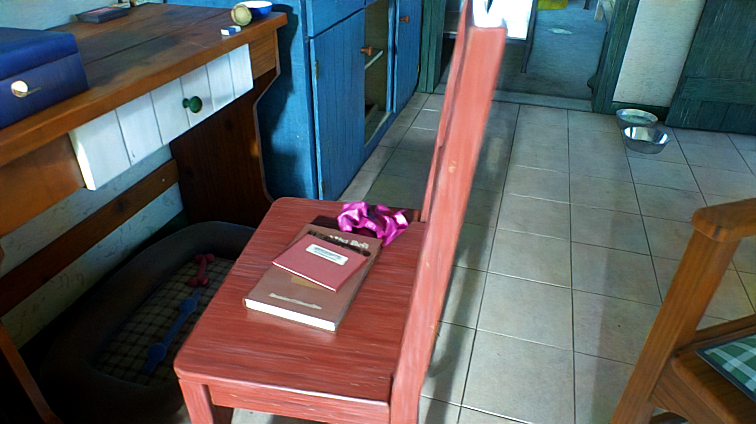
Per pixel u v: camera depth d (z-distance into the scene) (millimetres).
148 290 1409
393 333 785
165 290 1434
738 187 2083
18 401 908
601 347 1348
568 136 2497
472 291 1531
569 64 3516
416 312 582
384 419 721
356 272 871
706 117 2519
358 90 1906
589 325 1416
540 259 1666
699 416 738
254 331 785
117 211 1436
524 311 1461
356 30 1768
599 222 1854
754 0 2213
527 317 1441
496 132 2525
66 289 1335
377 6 2254
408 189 2042
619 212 1913
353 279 855
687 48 2474
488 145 2397
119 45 1027
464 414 1174
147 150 913
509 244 1735
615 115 2732
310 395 694
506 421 1159
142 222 1577
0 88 660
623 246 1731
